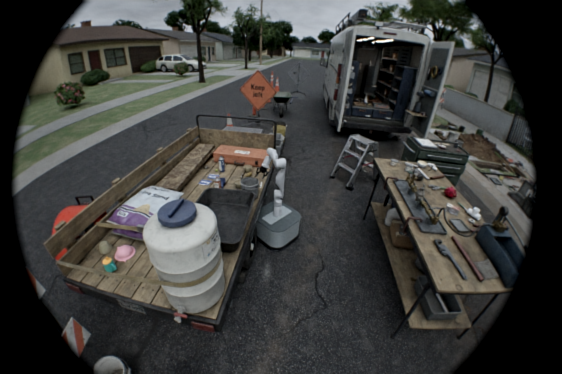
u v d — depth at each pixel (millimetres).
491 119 7326
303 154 4870
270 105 8758
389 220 2522
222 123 6550
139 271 1524
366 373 1514
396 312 1939
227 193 2205
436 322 1581
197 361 1559
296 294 2099
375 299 2059
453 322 1565
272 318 1892
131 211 1764
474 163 5062
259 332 1784
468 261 1354
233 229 1934
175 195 2047
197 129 3231
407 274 1989
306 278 2254
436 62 4091
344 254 2537
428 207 1889
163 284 1149
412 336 1740
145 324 1761
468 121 8716
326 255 2518
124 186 1937
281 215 2604
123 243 1734
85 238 1553
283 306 1991
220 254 1310
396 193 2074
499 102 12751
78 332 1248
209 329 1285
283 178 2276
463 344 1613
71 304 1799
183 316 1181
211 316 1294
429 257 1413
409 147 3149
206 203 2165
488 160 5082
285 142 5439
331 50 7755
